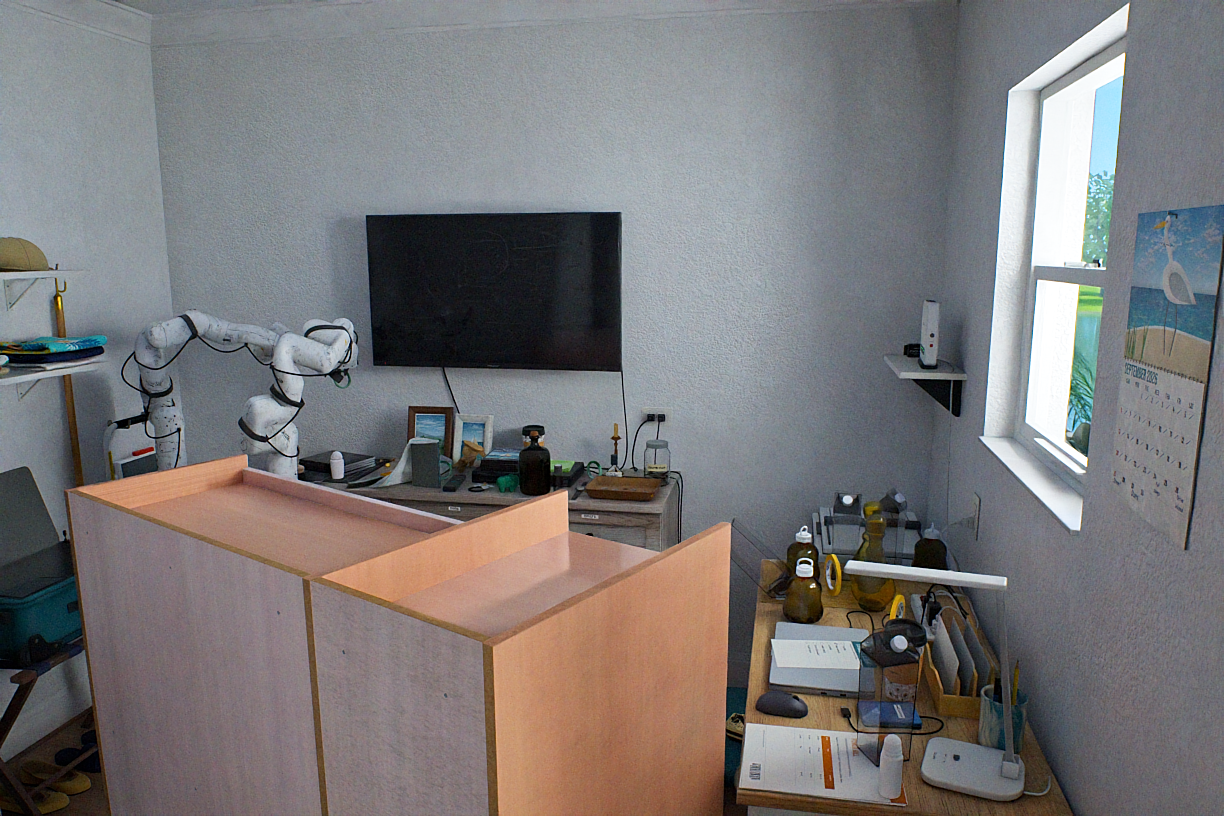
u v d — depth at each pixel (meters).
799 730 1.693
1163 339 1.189
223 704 1.485
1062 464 1.886
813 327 3.099
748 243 3.089
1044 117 2.092
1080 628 1.490
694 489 3.294
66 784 2.696
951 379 2.539
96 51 3.127
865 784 1.518
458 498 2.958
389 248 3.239
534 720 1.139
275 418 2.622
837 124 2.959
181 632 1.536
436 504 3.006
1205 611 1.048
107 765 1.841
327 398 3.521
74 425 3.044
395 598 1.407
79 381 3.117
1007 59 2.144
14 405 2.849
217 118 3.391
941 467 2.889
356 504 1.804
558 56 3.096
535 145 3.171
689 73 3.021
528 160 3.186
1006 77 2.150
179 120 3.424
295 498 1.920
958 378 2.534
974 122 2.526
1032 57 1.914
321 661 1.284
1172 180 1.182
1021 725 1.598
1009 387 2.251
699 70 3.013
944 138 2.901
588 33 3.062
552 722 1.172
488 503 2.940
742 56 2.977
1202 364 1.072
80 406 3.126
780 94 2.976
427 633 1.127
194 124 3.415
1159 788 1.151
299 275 3.446
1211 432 1.051
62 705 3.063
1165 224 1.192
